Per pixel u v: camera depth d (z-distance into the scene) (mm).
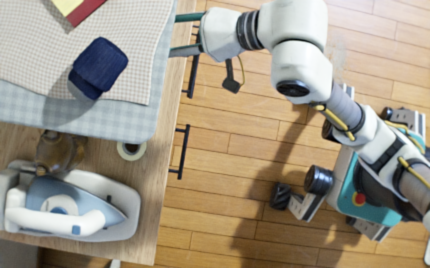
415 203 704
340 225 1753
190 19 720
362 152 788
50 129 680
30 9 655
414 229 1778
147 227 909
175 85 885
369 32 1684
